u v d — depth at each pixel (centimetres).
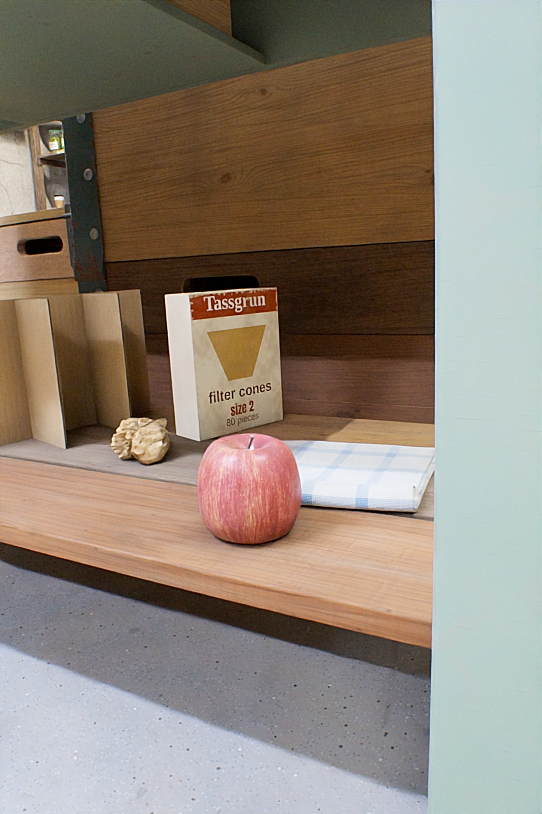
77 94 83.3
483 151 21.3
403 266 83.9
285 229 91.1
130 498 53.2
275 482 41.2
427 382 85.7
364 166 83.6
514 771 25.6
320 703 58.9
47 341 67.9
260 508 41.0
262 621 73.7
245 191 92.9
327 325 91.0
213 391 70.6
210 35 65.3
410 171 80.8
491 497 23.7
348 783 49.1
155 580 41.8
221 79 80.8
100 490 55.6
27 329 70.9
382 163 82.3
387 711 57.3
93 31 62.0
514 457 23.0
